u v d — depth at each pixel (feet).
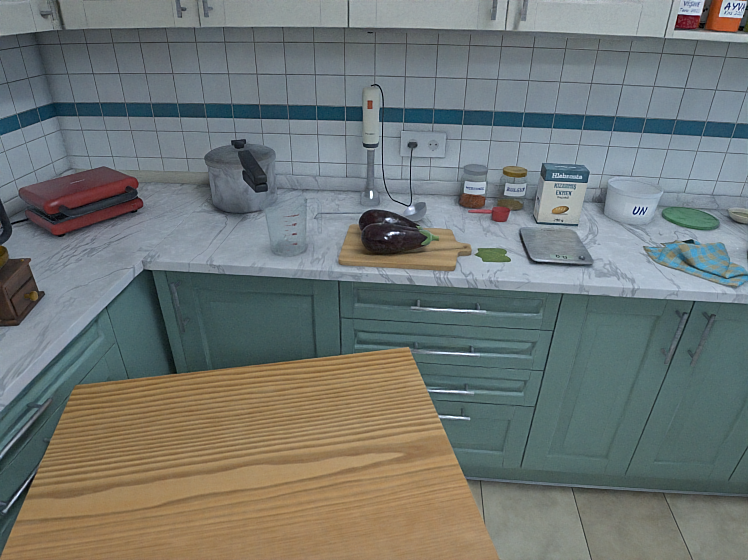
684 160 5.417
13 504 2.983
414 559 2.444
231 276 4.540
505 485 5.814
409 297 4.473
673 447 5.065
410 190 5.444
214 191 5.299
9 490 3.125
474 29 4.066
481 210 5.176
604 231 5.019
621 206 5.149
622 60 4.989
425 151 5.627
